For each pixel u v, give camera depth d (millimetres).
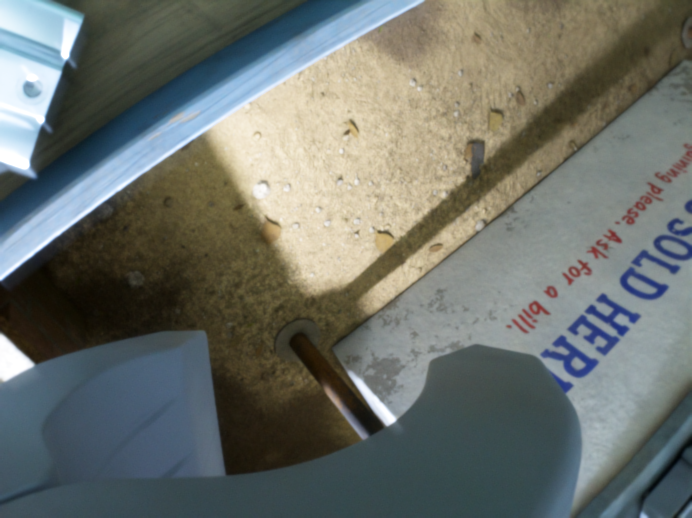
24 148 212
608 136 1714
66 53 206
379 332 1475
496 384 82
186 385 108
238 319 1317
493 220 1645
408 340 1412
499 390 79
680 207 1346
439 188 1479
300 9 310
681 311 1116
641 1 1624
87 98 284
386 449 59
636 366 1072
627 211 1424
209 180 1138
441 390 77
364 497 50
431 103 1352
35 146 279
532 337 1255
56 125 281
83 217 1024
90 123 291
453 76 1350
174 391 104
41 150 281
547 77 1526
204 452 119
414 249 1520
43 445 58
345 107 1234
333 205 1325
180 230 1147
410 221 1472
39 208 228
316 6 298
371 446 60
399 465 56
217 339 1308
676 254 1239
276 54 257
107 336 1151
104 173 237
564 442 59
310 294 1397
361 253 1432
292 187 1249
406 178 1408
